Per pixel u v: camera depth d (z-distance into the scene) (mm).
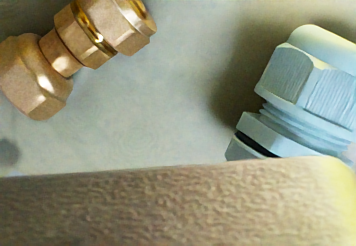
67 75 257
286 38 268
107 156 281
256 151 245
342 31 267
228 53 270
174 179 52
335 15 266
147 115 277
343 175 51
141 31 248
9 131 280
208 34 269
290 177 50
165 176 53
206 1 266
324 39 240
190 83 273
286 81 244
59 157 282
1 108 278
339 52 238
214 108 275
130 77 273
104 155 281
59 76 254
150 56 271
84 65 255
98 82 274
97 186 52
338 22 266
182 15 268
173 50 271
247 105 275
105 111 277
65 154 281
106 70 273
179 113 276
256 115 260
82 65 255
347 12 265
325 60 238
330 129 238
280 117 246
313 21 267
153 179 52
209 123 277
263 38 269
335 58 238
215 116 276
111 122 278
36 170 283
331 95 238
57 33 251
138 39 251
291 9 266
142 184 52
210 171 53
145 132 278
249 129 250
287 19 267
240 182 50
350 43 240
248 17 267
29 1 268
